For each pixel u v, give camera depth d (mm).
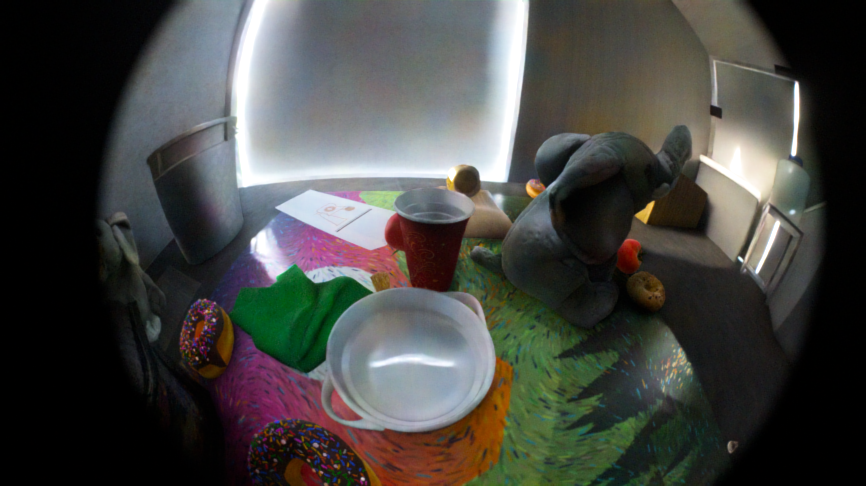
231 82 259
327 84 474
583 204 158
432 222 170
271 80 386
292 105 473
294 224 331
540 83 515
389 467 67
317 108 509
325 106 513
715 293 210
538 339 194
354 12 342
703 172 598
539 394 138
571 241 163
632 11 272
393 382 135
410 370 149
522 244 220
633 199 154
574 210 160
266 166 555
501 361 171
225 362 66
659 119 577
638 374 131
